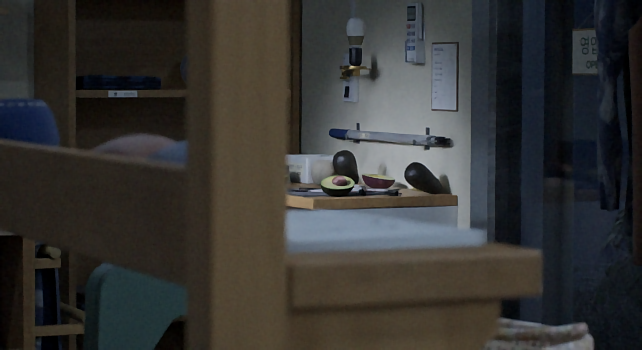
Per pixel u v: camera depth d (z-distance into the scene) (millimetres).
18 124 1334
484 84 4642
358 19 5027
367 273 767
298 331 759
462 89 4666
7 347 3512
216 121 734
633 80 3068
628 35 3073
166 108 5736
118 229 912
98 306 1837
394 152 5017
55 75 5356
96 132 5640
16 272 3445
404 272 775
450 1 4716
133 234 892
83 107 5618
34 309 3453
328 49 5392
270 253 747
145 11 5691
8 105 1340
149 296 1858
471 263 789
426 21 4836
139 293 1853
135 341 1854
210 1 732
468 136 4642
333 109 5368
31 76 5564
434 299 782
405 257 777
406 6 4938
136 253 888
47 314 3572
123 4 5659
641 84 3061
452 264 785
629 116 3177
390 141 4980
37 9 5515
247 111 740
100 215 938
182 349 5797
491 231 4643
